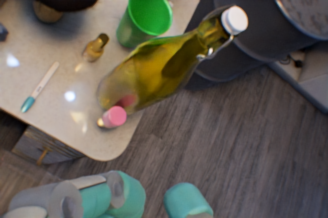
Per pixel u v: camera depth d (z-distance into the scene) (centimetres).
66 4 39.7
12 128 117.0
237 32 28.6
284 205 180.4
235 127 172.9
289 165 188.9
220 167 162.4
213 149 162.4
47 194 9.4
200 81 148.1
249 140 176.3
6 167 113.6
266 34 103.8
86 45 51.6
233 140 170.4
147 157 142.6
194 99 162.4
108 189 12.4
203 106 164.4
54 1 39.0
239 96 178.9
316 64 185.2
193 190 15.2
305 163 196.6
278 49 110.1
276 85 196.9
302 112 204.7
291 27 97.1
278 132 189.5
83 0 40.9
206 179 156.6
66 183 10.1
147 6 54.1
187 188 15.2
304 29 95.8
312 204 192.5
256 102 184.9
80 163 127.1
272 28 100.6
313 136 205.7
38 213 8.9
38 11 48.1
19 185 114.6
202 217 14.0
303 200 189.2
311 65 188.5
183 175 150.3
